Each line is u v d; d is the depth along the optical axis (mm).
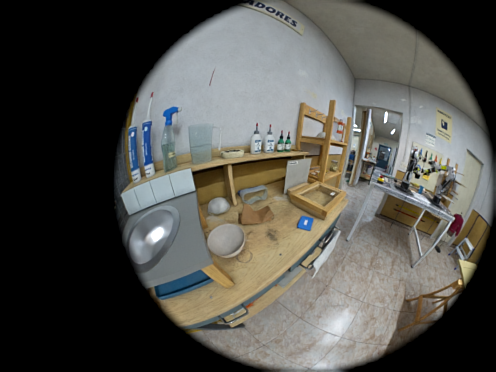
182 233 112
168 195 163
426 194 880
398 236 1320
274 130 651
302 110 724
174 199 181
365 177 3870
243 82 350
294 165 605
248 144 548
